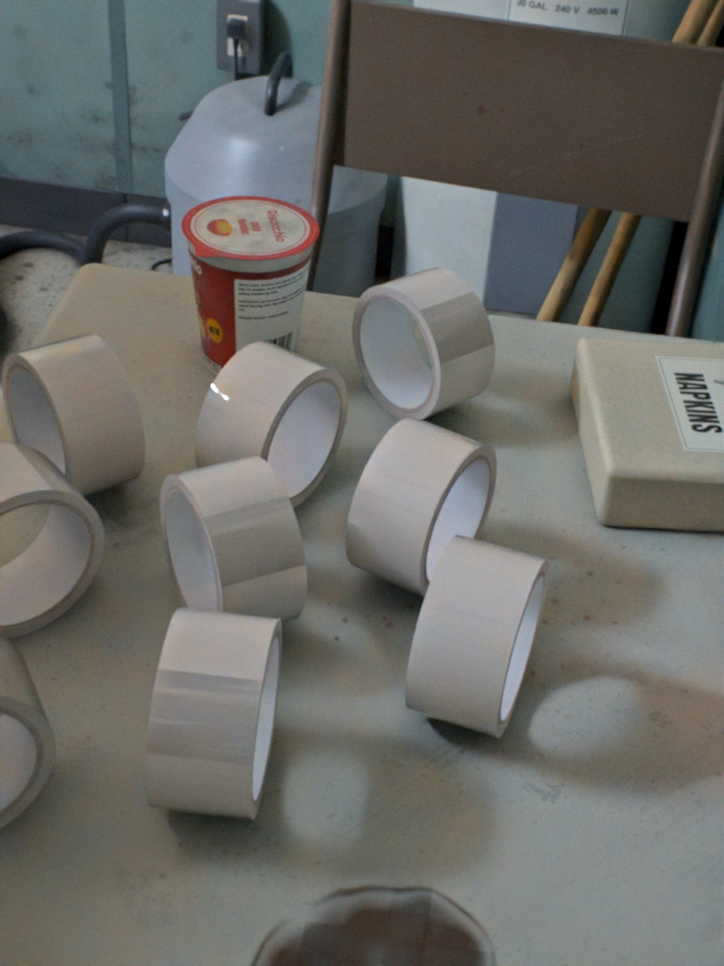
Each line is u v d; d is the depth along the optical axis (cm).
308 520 88.5
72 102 257.9
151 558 84.7
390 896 66.6
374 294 95.6
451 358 92.7
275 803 70.5
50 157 264.7
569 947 65.1
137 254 268.9
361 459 94.0
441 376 92.6
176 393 99.0
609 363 97.0
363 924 65.2
